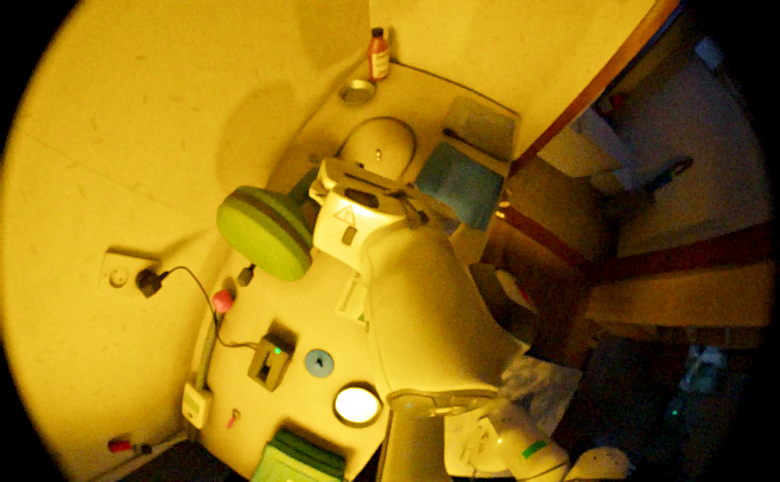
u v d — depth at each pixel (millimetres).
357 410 357
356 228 191
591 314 1003
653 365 911
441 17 336
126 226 168
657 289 546
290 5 208
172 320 308
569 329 1052
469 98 470
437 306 122
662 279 526
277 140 424
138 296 208
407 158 438
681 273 402
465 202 417
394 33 434
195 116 211
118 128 103
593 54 207
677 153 483
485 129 448
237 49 199
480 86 495
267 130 378
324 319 388
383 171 433
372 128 451
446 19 336
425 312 120
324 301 393
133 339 204
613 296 869
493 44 348
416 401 101
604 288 971
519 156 668
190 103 190
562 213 1172
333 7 284
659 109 579
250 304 391
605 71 217
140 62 81
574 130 850
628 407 884
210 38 146
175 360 328
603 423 889
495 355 116
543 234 1150
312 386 366
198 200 297
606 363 993
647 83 635
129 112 107
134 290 198
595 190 1207
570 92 338
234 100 261
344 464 314
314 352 374
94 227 112
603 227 1160
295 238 273
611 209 1079
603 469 90
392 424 168
